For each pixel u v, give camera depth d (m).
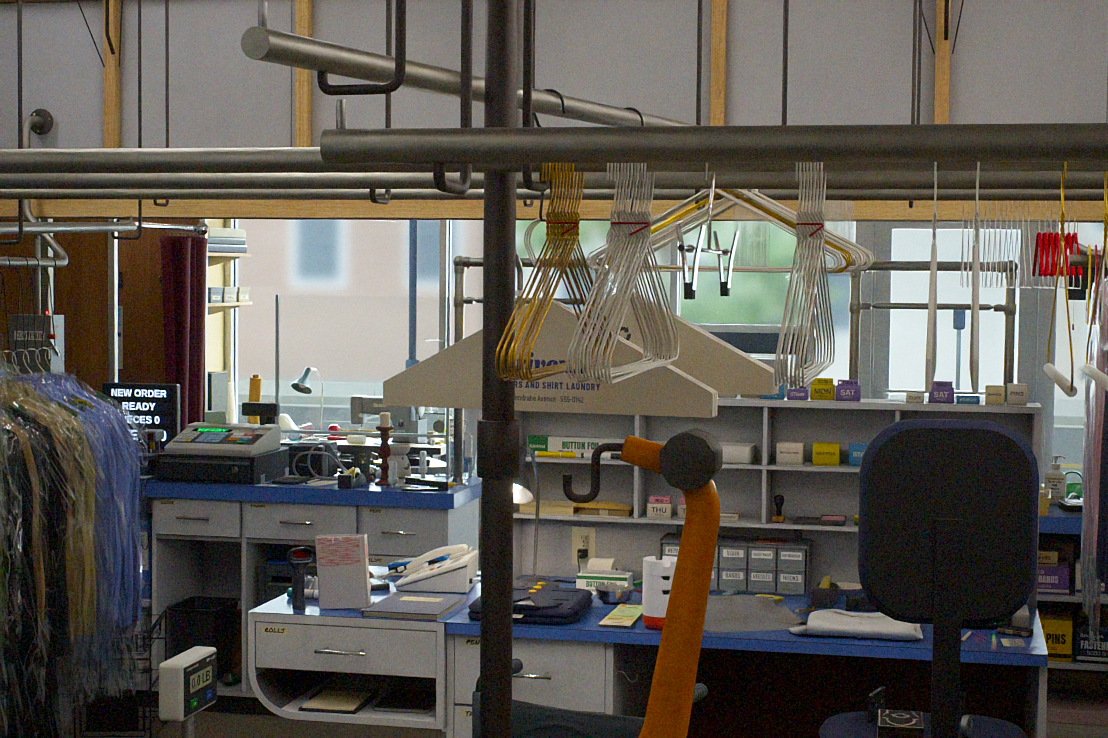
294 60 1.505
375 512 6.865
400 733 6.826
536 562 5.117
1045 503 6.299
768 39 4.971
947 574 3.650
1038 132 1.242
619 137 1.305
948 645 3.661
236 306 10.728
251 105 5.307
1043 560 6.415
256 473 7.001
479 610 4.615
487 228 1.859
